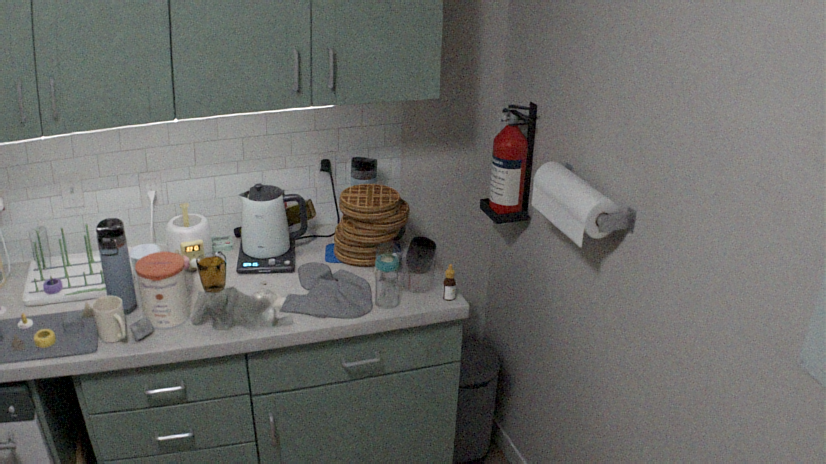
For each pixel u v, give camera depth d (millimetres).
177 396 1871
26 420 1729
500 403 2786
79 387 1784
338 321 1931
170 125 2139
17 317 1858
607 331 2017
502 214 2321
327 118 2298
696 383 1650
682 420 1712
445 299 2038
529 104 2295
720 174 1502
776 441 1383
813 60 1188
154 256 1877
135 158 2143
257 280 2106
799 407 1315
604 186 1952
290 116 2256
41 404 1771
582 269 2113
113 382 1790
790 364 1340
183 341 1816
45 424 1793
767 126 1342
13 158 2001
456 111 2438
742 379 1489
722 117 1469
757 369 1440
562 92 2095
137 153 2139
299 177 2351
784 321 1352
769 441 1405
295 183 2355
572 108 2055
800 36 1208
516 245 2509
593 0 1868
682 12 1535
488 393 2585
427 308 2002
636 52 1729
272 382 1949
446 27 2301
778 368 1375
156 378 1828
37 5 1571
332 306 1988
